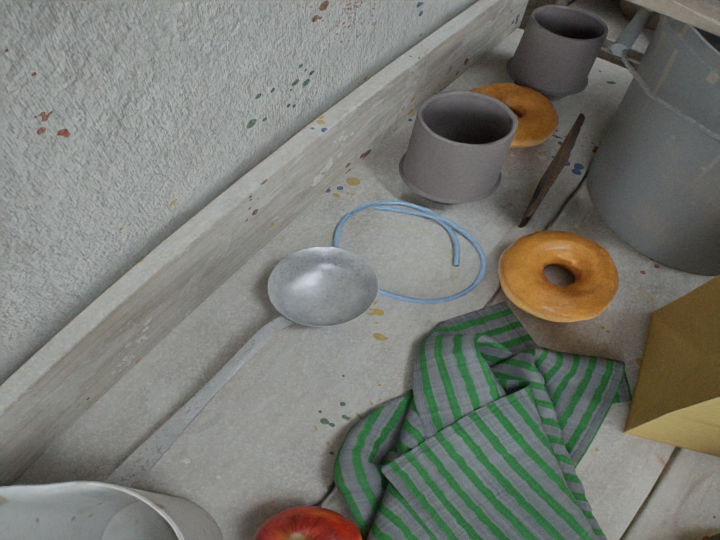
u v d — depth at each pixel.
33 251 0.308
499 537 0.372
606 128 0.593
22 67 0.222
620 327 0.470
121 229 0.366
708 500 0.393
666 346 0.434
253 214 0.440
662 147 0.395
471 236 0.506
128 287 0.369
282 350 0.453
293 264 0.466
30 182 0.273
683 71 0.338
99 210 0.335
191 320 0.464
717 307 0.379
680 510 0.389
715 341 0.379
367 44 0.467
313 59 0.416
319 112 0.484
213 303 0.472
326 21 0.392
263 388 0.436
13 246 0.292
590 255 0.466
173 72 0.305
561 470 0.389
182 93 0.324
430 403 0.416
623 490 0.399
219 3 0.293
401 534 0.347
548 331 0.467
